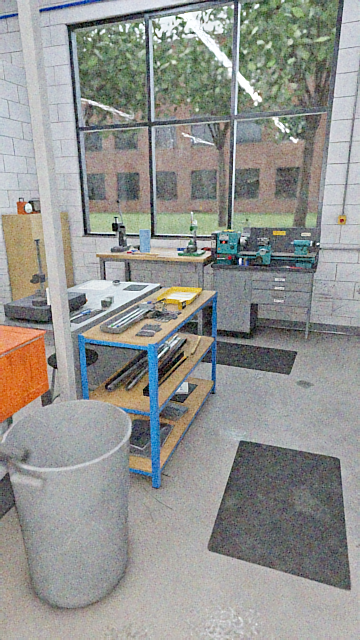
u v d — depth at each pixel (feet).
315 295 15.165
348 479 7.593
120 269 17.789
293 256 13.805
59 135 17.083
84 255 18.245
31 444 5.819
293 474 7.680
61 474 4.626
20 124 16.748
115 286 10.485
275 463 7.988
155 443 7.135
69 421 6.131
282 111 14.084
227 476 7.686
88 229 18.148
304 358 13.012
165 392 7.619
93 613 5.278
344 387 11.082
